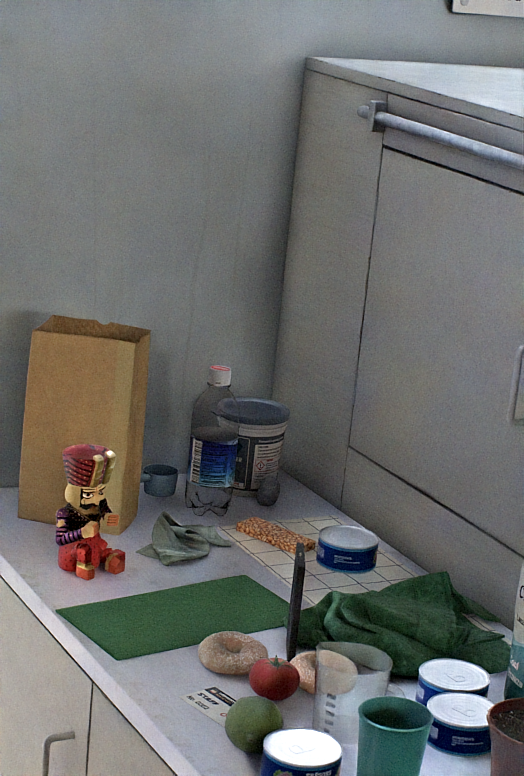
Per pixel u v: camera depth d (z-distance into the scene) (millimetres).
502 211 2252
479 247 2302
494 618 2292
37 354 2421
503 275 2258
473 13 2783
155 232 2653
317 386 2702
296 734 1856
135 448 2477
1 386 2608
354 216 2579
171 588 2290
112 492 2447
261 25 2633
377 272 2531
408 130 2406
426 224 2411
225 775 1831
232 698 2006
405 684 2086
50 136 2527
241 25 2618
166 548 2403
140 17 2537
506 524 2279
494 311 2280
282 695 1990
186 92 2608
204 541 2430
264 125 2687
